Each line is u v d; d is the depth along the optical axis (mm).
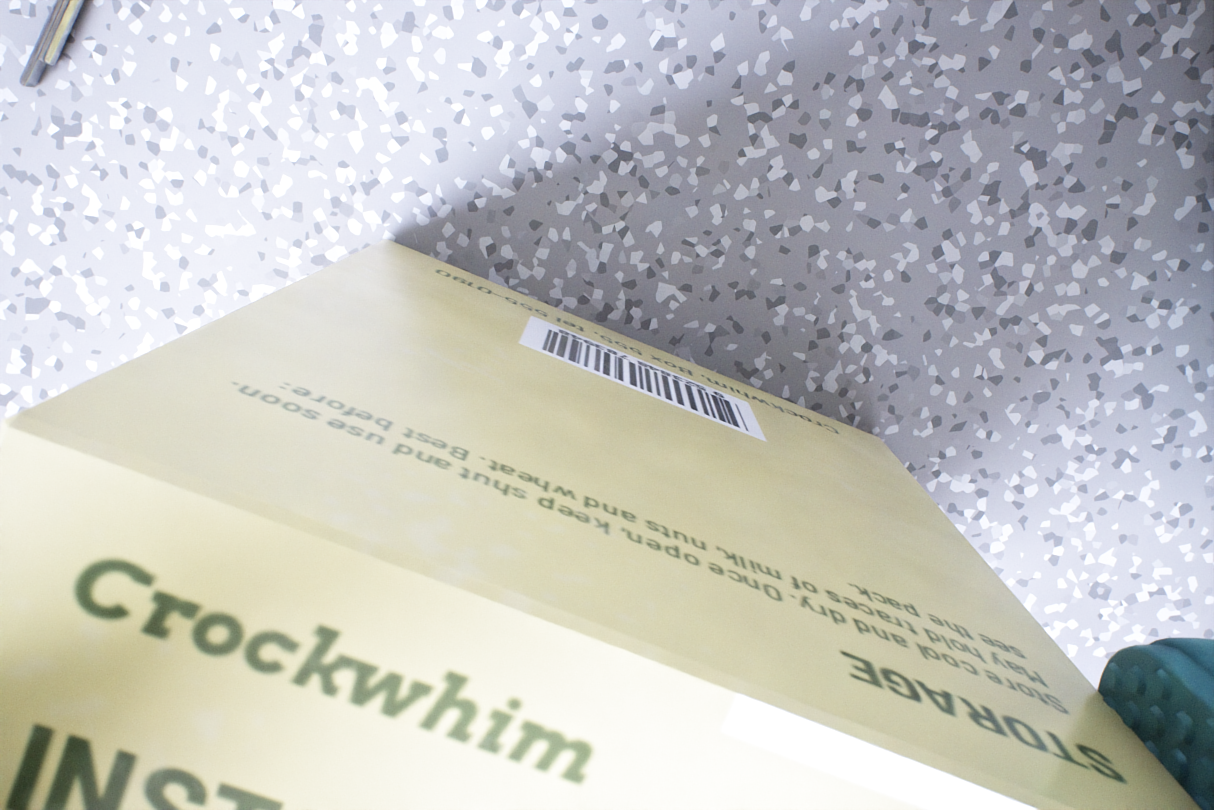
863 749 88
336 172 205
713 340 213
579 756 88
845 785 89
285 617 85
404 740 88
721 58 198
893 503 167
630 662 86
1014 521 223
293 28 198
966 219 206
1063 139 202
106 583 84
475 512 98
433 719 87
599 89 200
